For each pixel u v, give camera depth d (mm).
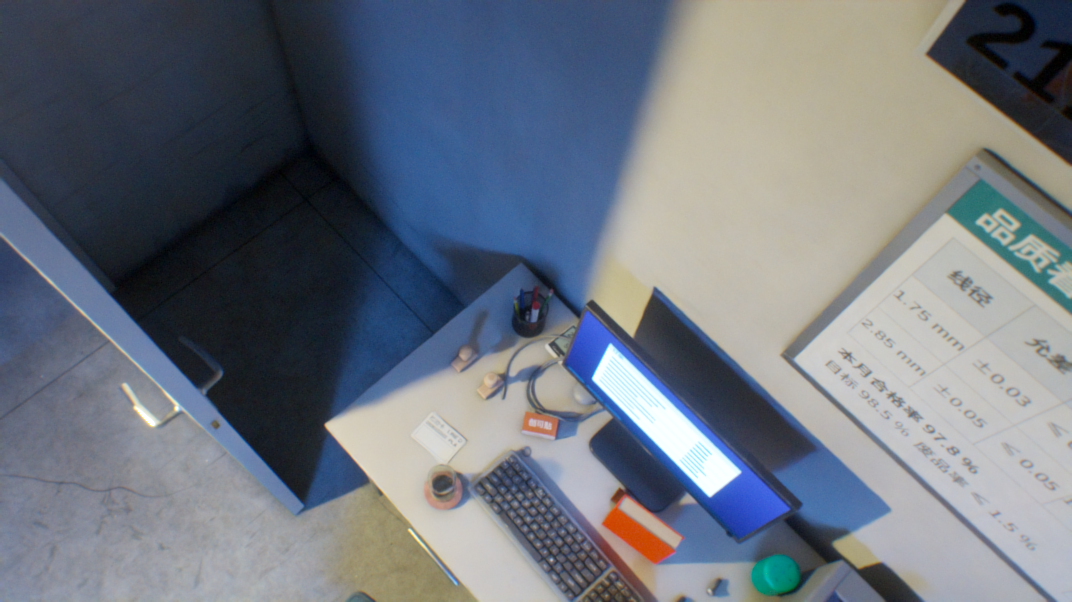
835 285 1332
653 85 1355
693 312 1736
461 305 2966
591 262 1951
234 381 2821
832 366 1454
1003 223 998
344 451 2755
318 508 2684
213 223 3029
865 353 1360
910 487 1544
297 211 3065
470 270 2659
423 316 2943
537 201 1961
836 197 1203
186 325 2883
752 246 1432
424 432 2035
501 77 1714
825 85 1087
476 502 1984
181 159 2700
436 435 2034
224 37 2459
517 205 2062
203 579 2589
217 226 3026
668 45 1266
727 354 1742
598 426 2068
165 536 2629
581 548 1941
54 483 2669
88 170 2455
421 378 2088
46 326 2855
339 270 2989
